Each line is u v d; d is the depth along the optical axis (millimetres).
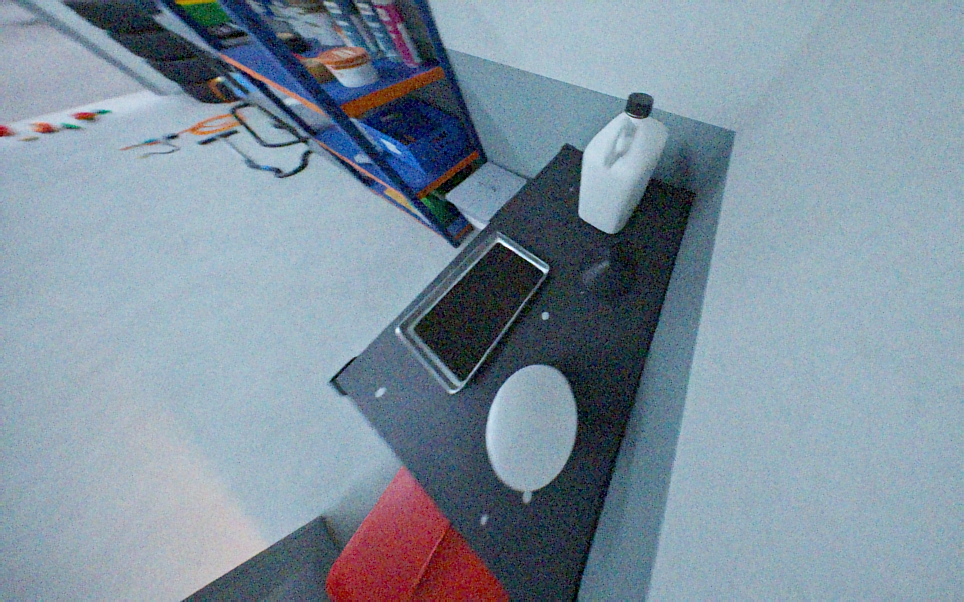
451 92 1008
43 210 1477
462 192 1097
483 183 1100
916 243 104
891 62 169
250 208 1530
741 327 193
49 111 2191
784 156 256
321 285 1222
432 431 315
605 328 402
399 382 347
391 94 750
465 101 1001
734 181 377
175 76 2109
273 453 836
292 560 628
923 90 135
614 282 421
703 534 138
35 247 1316
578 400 339
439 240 1414
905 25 172
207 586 514
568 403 256
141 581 670
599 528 266
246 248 1346
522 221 542
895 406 87
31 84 2513
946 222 97
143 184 1639
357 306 1161
